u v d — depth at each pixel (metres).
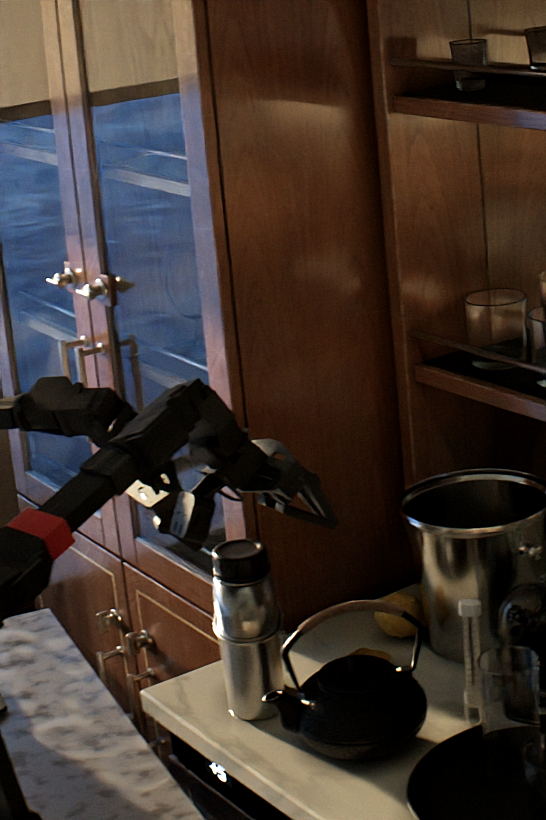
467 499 2.103
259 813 1.802
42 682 2.050
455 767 1.714
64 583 2.616
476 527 2.103
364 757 1.724
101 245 2.307
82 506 1.474
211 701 1.922
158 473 1.825
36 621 2.241
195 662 2.261
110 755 1.850
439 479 2.098
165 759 2.407
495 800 1.636
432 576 1.958
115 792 1.762
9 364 2.655
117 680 2.505
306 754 1.777
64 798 1.752
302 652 2.041
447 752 1.733
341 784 1.705
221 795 1.871
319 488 1.632
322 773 1.732
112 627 2.484
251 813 1.824
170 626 2.309
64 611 2.638
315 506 1.674
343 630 2.097
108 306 2.318
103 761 1.836
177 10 2.028
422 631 1.795
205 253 2.056
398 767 1.732
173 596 2.284
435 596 1.965
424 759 1.707
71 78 2.302
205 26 2.011
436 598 1.965
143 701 1.958
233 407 2.060
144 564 2.347
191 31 2.007
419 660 1.992
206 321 2.079
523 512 2.073
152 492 1.791
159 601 2.325
